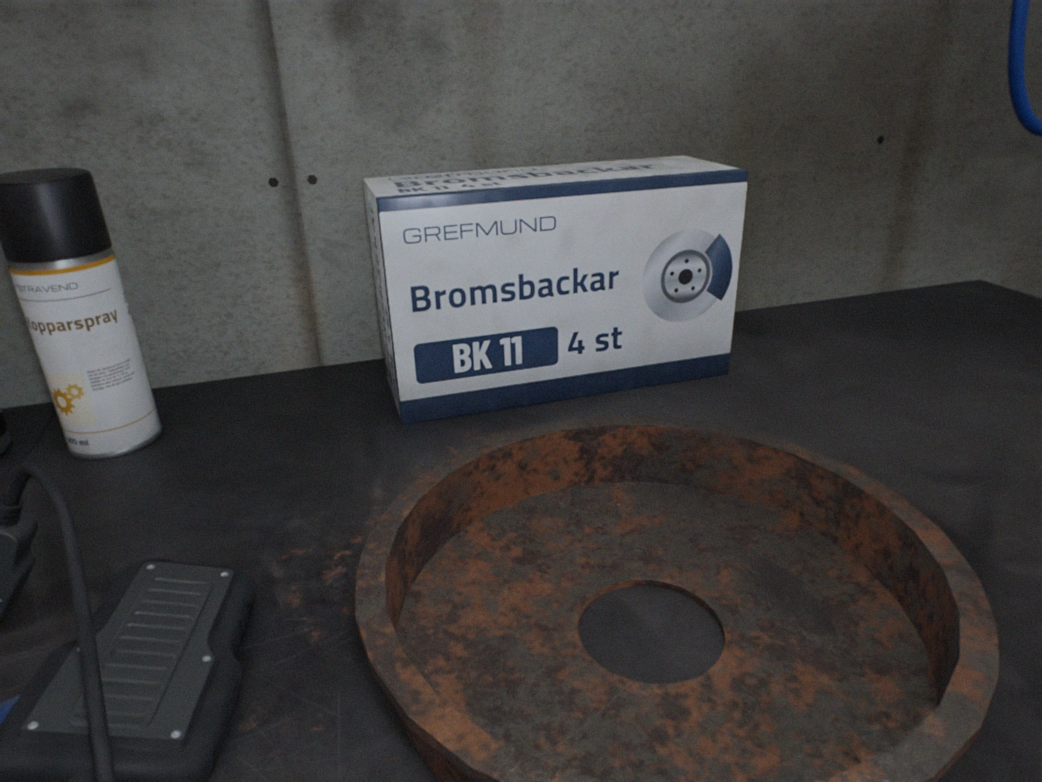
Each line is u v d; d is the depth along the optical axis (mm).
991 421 552
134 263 610
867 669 328
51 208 465
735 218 584
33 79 541
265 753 304
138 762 274
